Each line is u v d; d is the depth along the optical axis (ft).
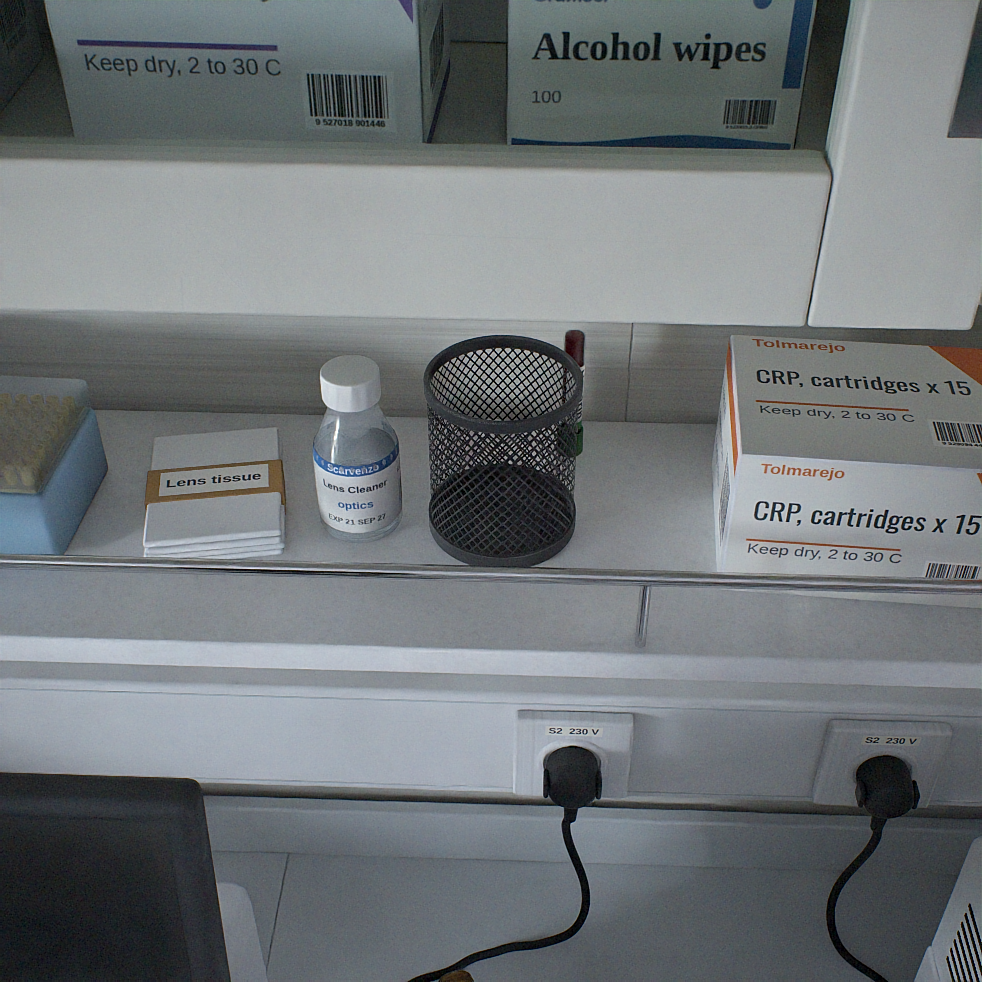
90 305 1.263
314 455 2.198
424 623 2.116
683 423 2.611
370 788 3.402
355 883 3.401
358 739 2.999
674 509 2.352
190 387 2.598
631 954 3.240
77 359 2.564
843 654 2.064
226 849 3.467
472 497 2.362
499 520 2.310
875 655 2.062
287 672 2.936
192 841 1.292
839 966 3.216
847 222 1.178
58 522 2.202
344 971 3.201
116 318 2.500
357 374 2.111
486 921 3.313
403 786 3.105
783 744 2.956
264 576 2.205
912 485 1.997
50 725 3.007
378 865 3.445
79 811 1.273
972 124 1.111
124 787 1.288
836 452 1.997
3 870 1.316
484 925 3.304
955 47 1.073
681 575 1.977
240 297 1.252
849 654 2.064
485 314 1.254
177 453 2.386
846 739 2.878
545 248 1.206
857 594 2.152
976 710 2.862
